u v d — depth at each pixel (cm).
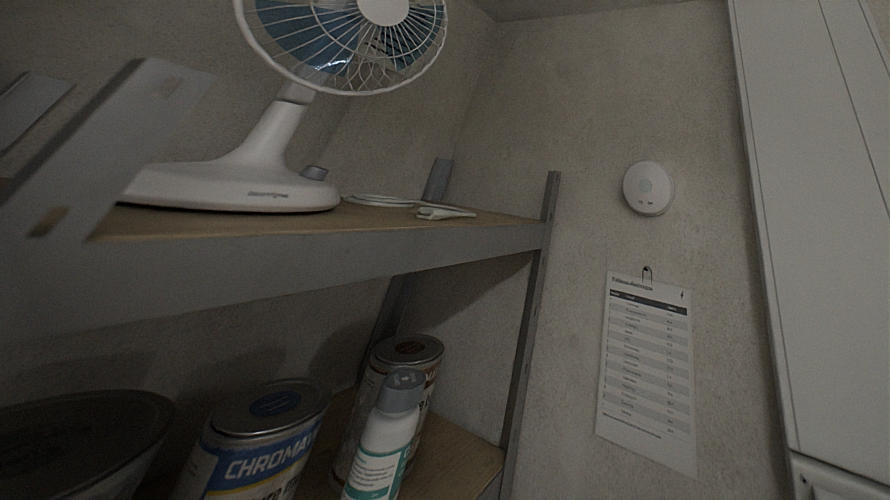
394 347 47.3
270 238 23.1
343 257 27.4
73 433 23.1
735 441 41.3
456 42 87.2
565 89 80.6
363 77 62.9
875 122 48.7
